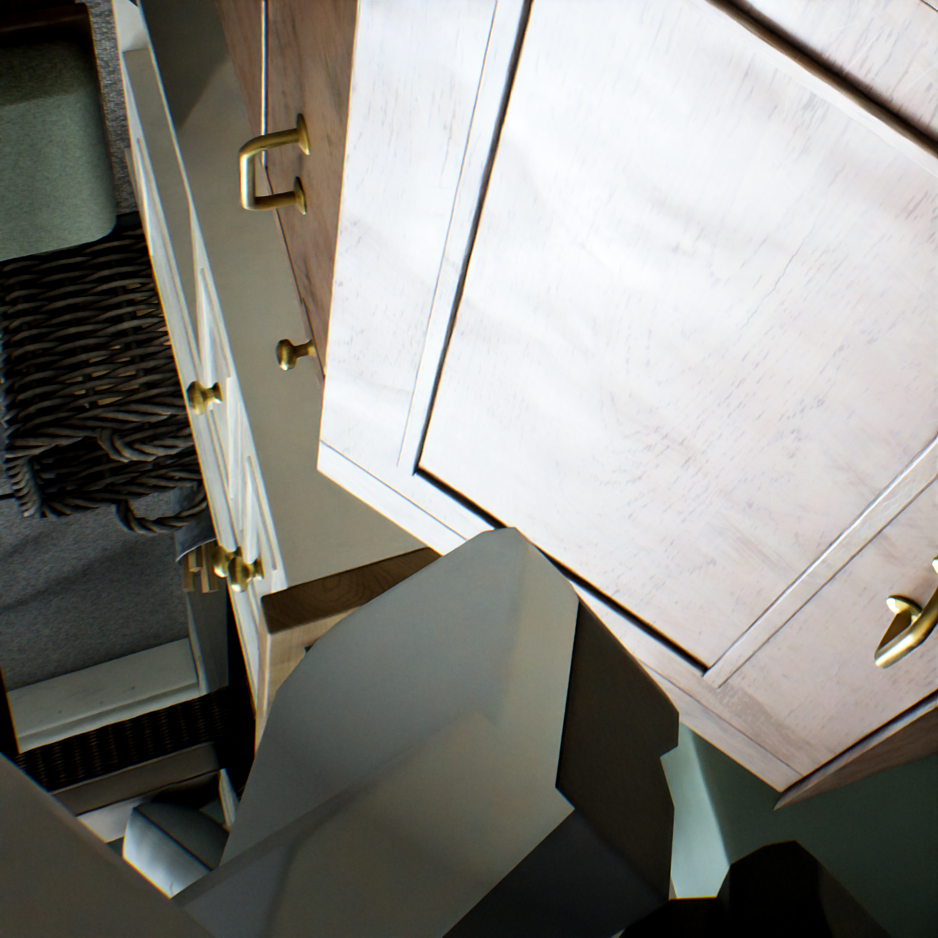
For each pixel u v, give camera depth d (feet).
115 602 15.358
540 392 3.324
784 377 2.765
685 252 2.634
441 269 3.101
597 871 0.356
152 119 7.150
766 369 2.777
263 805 0.367
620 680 0.385
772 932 0.412
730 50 2.191
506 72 2.485
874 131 2.132
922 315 2.416
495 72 2.500
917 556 2.992
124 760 13.250
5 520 12.709
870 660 3.449
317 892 0.275
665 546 3.577
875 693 3.564
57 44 4.646
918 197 2.214
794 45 2.115
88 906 0.206
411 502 4.226
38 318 9.104
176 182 7.085
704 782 4.631
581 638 0.380
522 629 0.363
